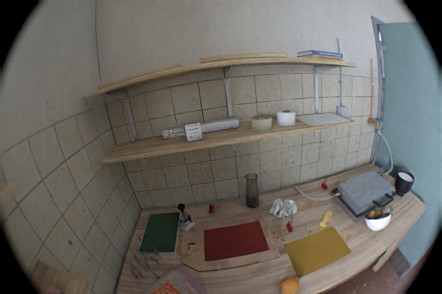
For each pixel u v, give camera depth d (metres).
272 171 1.130
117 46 0.743
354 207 0.738
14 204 0.201
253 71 0.883
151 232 0.860
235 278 0.597
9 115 0.209
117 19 0.676
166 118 0.932
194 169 1.066
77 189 0.543
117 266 0.649
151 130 0.948
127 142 0.923
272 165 1.110
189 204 1.164
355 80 0.934
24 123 0.283
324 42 0.831
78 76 0.588
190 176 1.081
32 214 0.269
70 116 0.547
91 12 0.579
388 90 0.897
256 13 0.754
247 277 0.594
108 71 0.789
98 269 0.502
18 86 0.234
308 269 0.558
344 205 0.785
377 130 0.972
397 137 0.889
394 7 0.628
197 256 0.709
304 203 0.951
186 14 0.728
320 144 1.092
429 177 0.539
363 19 0.744
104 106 0.843
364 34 0.796
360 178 0.879
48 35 0.321
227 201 1.094
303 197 1.002
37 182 0.326
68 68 0.505
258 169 1.110
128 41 0.743
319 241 0.676
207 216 0.987
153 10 0.693
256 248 0.712
